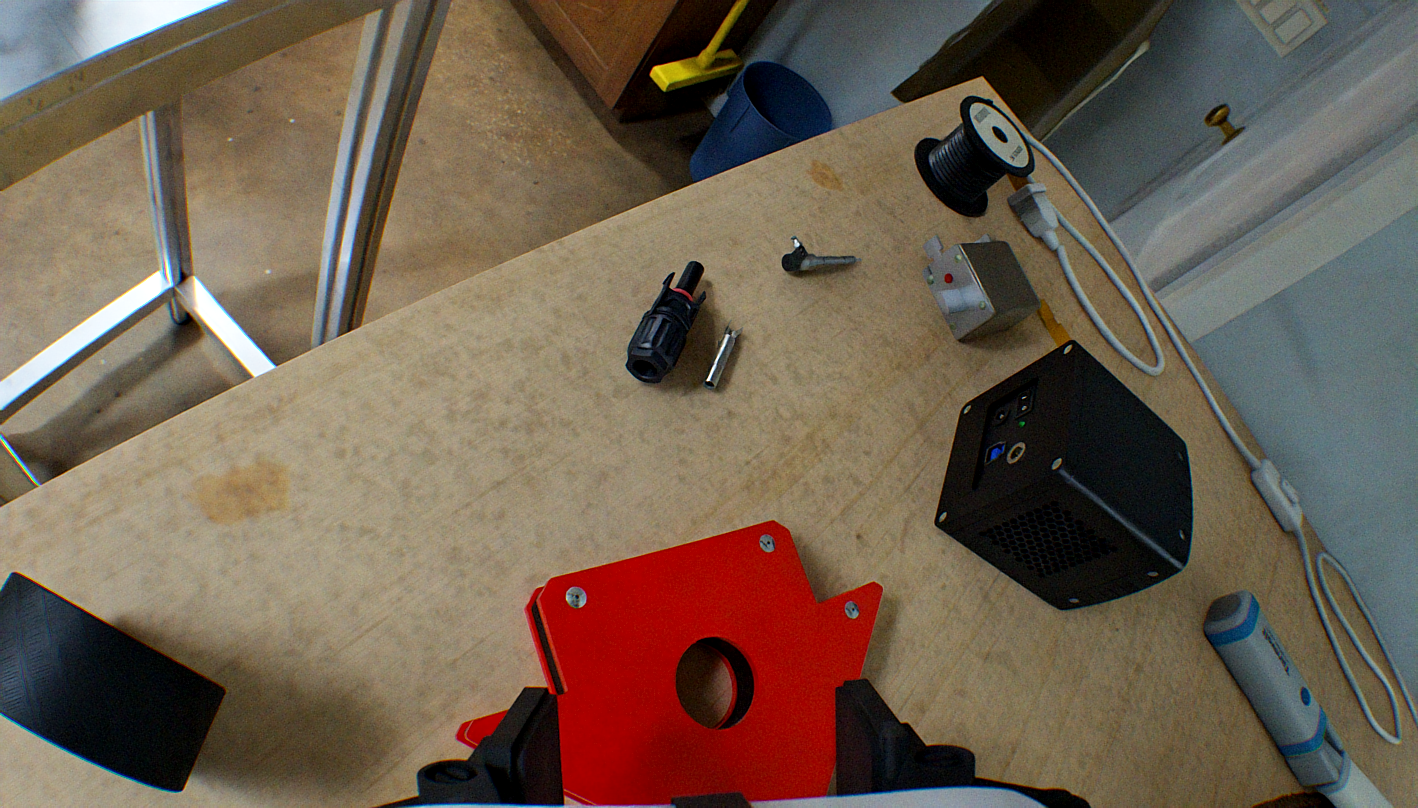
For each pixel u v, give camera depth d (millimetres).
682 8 1554
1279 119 1063
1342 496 559
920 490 338
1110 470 295
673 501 267
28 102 223
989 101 470
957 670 299
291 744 162
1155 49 1385
